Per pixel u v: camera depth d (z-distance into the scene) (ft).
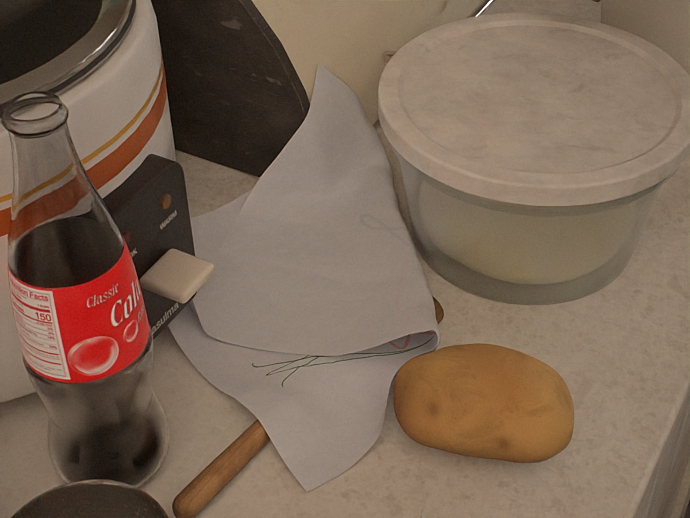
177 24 2.292
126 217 1.775
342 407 1.934
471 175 1.882
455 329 2.087
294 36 2.270
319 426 1.895
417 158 1.949
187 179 2.452
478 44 2.214
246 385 1.960
